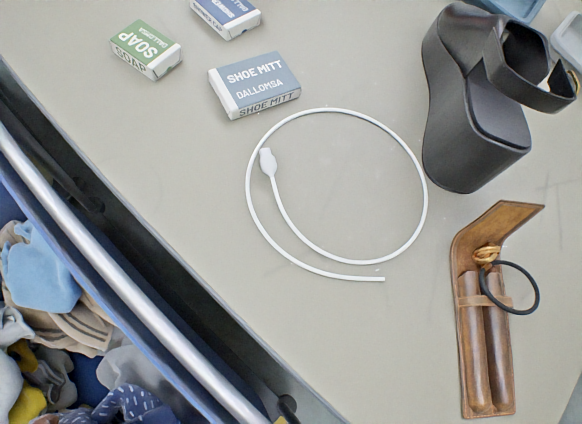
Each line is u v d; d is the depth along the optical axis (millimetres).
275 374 1030
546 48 290
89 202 918
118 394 513
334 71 384
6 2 345
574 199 385
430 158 343
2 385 510
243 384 788
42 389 656
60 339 630
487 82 327
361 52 403
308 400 1019
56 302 561
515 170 381
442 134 326
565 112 439
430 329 297
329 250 307
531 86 246
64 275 561
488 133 281
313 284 294
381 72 397
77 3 360
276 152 334
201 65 355
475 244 328
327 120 358
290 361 268
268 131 337
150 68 321
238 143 330
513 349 304
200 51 362
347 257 308
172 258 1100
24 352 619
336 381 269
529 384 294
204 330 910
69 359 783
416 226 332
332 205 324
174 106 332
